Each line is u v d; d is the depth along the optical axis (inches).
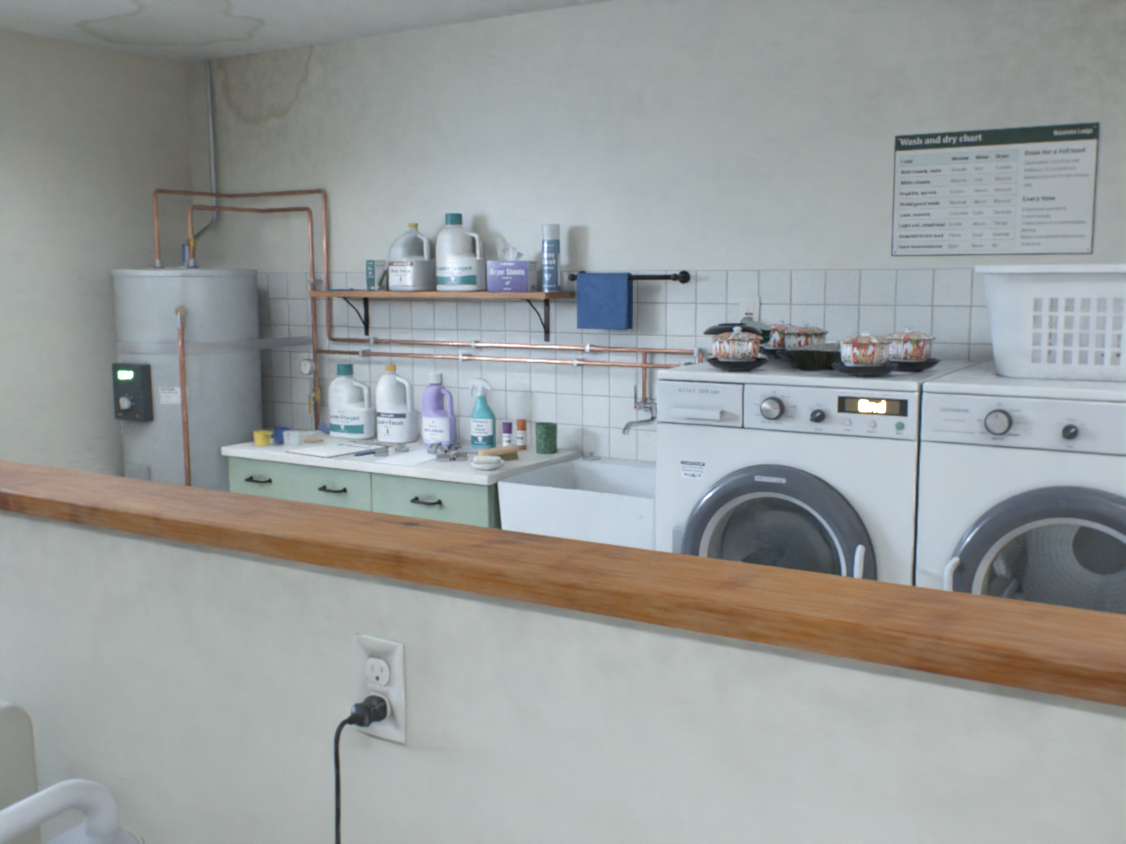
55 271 174.29
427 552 46.54
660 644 41.20
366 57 172.32
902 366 112.46
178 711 56.06
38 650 61.71
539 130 157.88
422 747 47.86
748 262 144.05
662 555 45.82
